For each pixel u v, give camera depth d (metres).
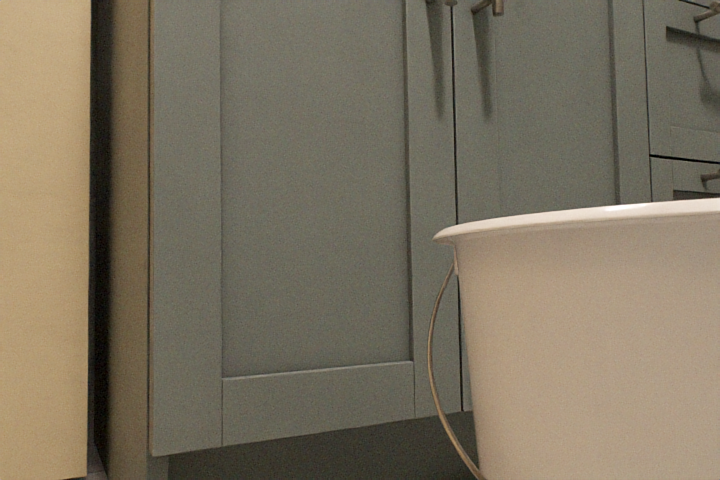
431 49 0.631
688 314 0.208
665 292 0.212
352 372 0.568
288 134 0.561
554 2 0.727
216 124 0.523
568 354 0.237
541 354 0.248
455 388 0.620
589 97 0.745
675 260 0.209
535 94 0.705
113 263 0.726
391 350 0.598
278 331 0.546
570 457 0.239
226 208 0.531
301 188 0.564
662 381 0.213
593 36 0.755
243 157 0.540
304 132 0.569
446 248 0.625
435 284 0.616
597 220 0.213
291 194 0.559
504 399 0.271
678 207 0.199
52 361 0.716
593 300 0.228
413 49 0.621
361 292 0.586
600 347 0.227
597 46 0.757
